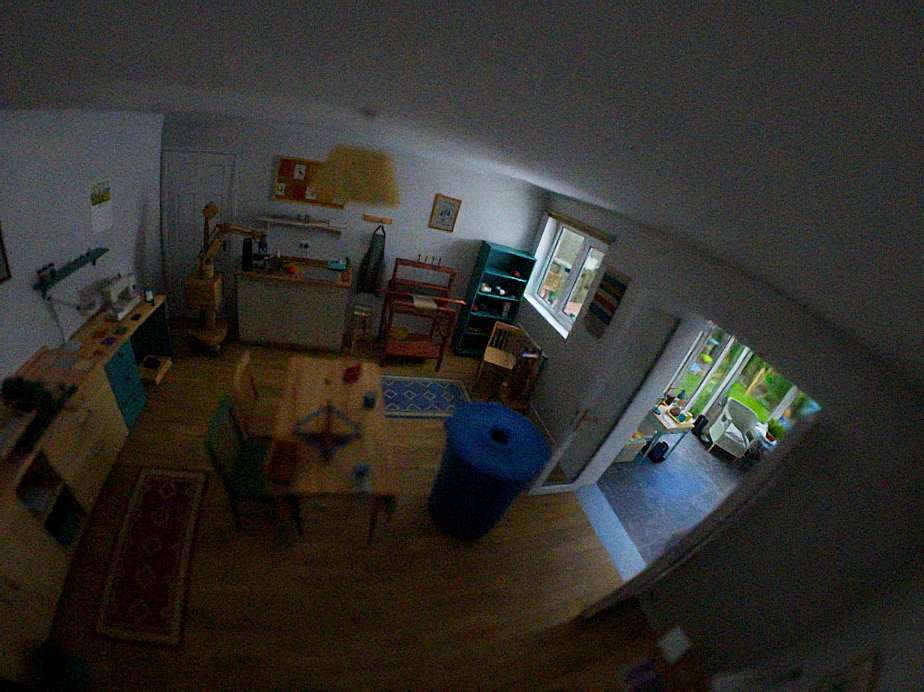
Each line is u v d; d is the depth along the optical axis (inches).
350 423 71.64
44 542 30.65
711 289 75.41
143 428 77.76
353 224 133.78
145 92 30.89
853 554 34.29
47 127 30.54
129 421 72.29
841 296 22.32
